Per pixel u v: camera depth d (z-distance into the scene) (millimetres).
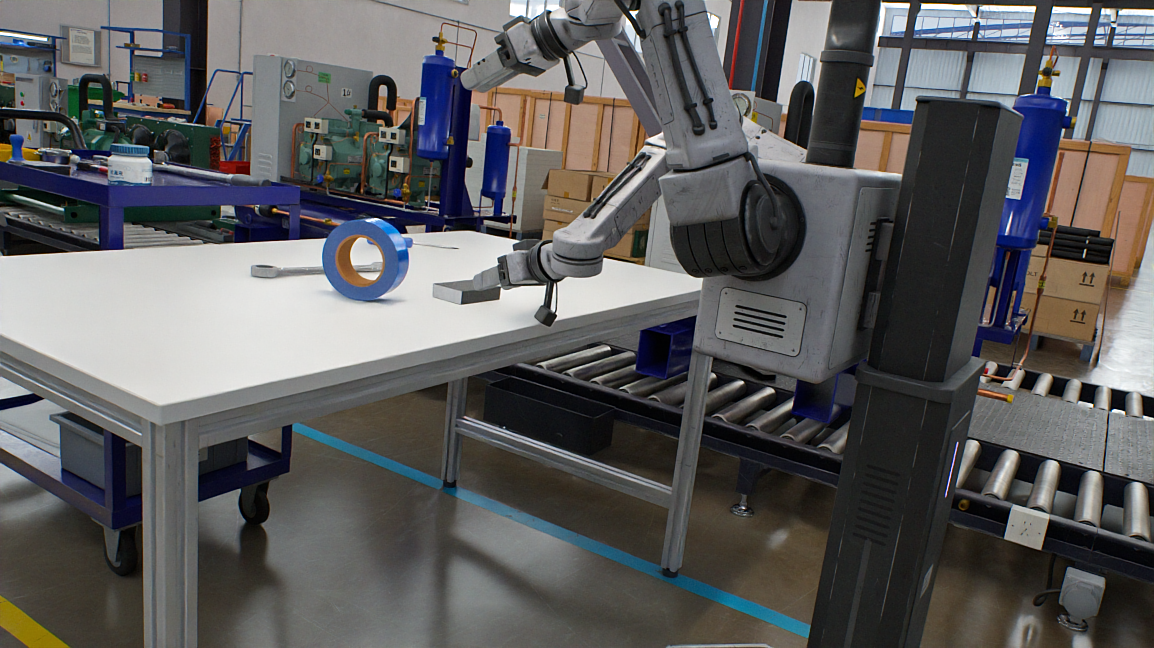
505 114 10072
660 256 3078
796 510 2674
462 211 4052
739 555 2335
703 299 1048
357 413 3082
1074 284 5498
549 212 7247
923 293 967
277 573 1987
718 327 1040
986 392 2506
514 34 1200
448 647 1784
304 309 1309
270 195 1955
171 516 902
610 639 1878
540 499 2545
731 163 864
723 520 2543
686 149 868
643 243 6991
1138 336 6703
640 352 3013
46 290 1246
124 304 1218
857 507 1027
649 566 2218
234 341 1099
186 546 926
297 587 1939
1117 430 2982
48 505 2173
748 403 2817
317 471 2561
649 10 847
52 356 961
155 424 891
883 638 1036
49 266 1402
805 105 3384
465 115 3935
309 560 2059
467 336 1258
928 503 1001
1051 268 5556
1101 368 5331
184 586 936
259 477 2101
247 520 2193
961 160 928
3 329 1038
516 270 1353
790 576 2250
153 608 936
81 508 1859
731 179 861
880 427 1000
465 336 1257
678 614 2009
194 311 1224
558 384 2937
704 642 1907
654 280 1946
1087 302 5475
